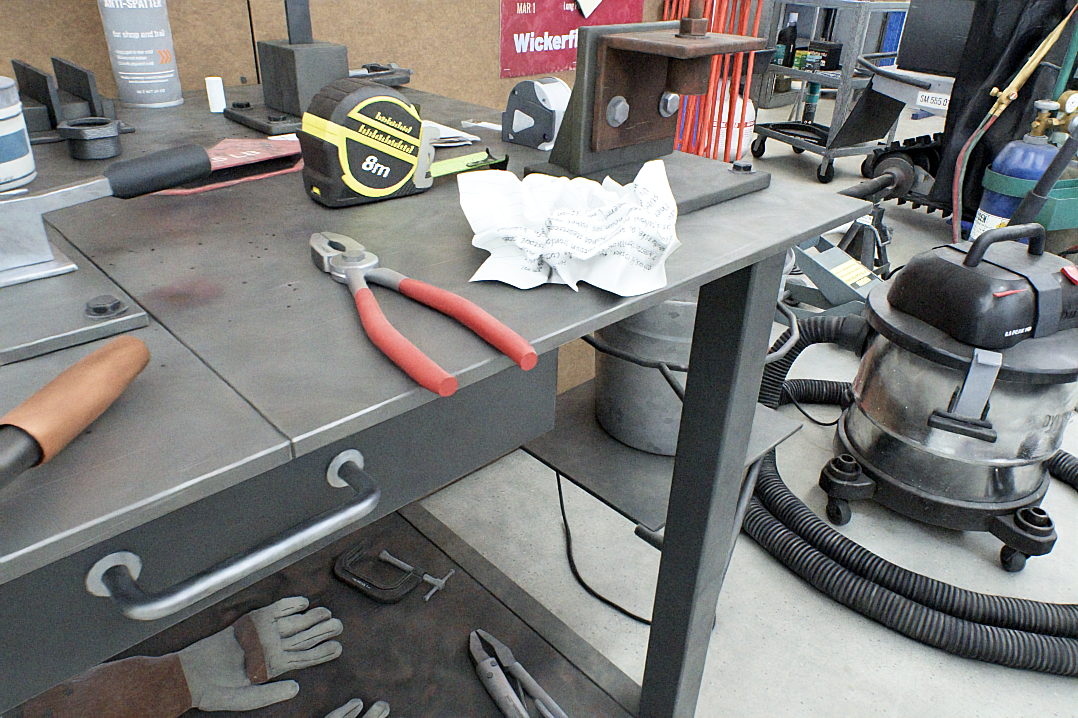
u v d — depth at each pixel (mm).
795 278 2464
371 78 962
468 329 386
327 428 307
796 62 3870
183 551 370
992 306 1271
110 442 293
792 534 1435
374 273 426
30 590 325
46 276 407
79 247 470
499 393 490
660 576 802
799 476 1686
